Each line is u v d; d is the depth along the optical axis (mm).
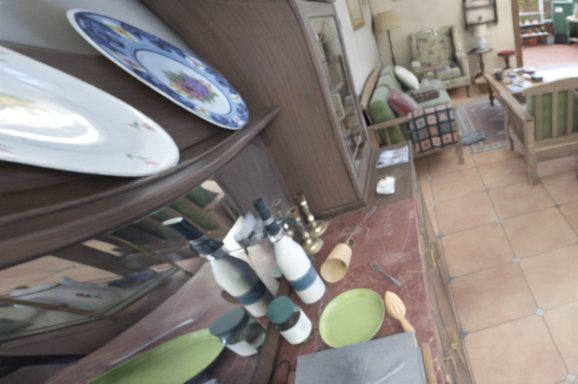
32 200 447
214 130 732
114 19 641
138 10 730
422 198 1818
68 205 427
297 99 939
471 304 2022
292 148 1027
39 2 612
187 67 709
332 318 849
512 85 3765
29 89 503
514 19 5173
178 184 499
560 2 7250
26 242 373
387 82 3316
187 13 747
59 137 487
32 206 433
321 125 1030
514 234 2490
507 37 5357
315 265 1028
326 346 781
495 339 1827
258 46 809
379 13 4094
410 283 956
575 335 1821
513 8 5042
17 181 470
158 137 563
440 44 4842
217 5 748
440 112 2924
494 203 2797
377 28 4200
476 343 1810
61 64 555
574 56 6848
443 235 2526
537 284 2119
